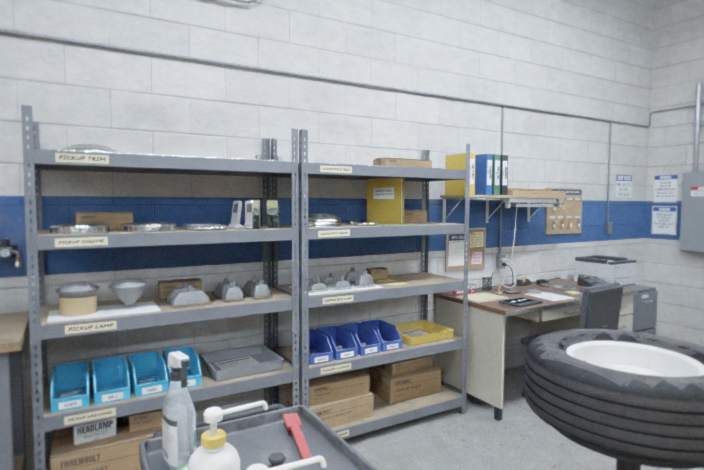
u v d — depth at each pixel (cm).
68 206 247.0
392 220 317.8
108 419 229.8
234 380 249.5
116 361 246.4
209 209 283.0
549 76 426.7
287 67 302.7
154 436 122.3
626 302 380.0
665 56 494.0
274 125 300.4
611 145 478.3
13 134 233.8
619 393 137.1
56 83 241.5
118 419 248.7
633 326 397.6
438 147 367.5
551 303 332.9
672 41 487.9
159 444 118.4
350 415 289.6
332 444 121.2
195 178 278.1
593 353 183.3
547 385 155.3
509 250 412.9
